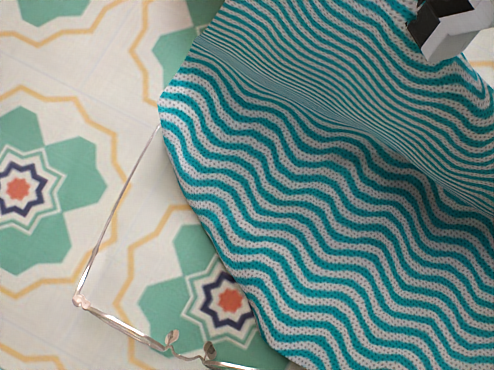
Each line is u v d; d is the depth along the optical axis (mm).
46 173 697
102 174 697
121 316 671
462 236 685
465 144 531
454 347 655
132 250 683
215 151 684
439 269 674
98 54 722
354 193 673
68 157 701
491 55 724
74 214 690
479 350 656
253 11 538
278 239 663
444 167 562
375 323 649
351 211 668
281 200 677
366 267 656
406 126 538
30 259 681
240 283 663
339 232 663
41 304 673
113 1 733
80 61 720
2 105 711
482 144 531
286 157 685
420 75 488
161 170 699
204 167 680
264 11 532
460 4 450
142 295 675
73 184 695
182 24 728
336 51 515
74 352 664
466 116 512
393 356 646
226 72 674
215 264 681
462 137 526
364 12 473
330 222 667
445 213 685
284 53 554
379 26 469
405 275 664
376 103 536
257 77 635
